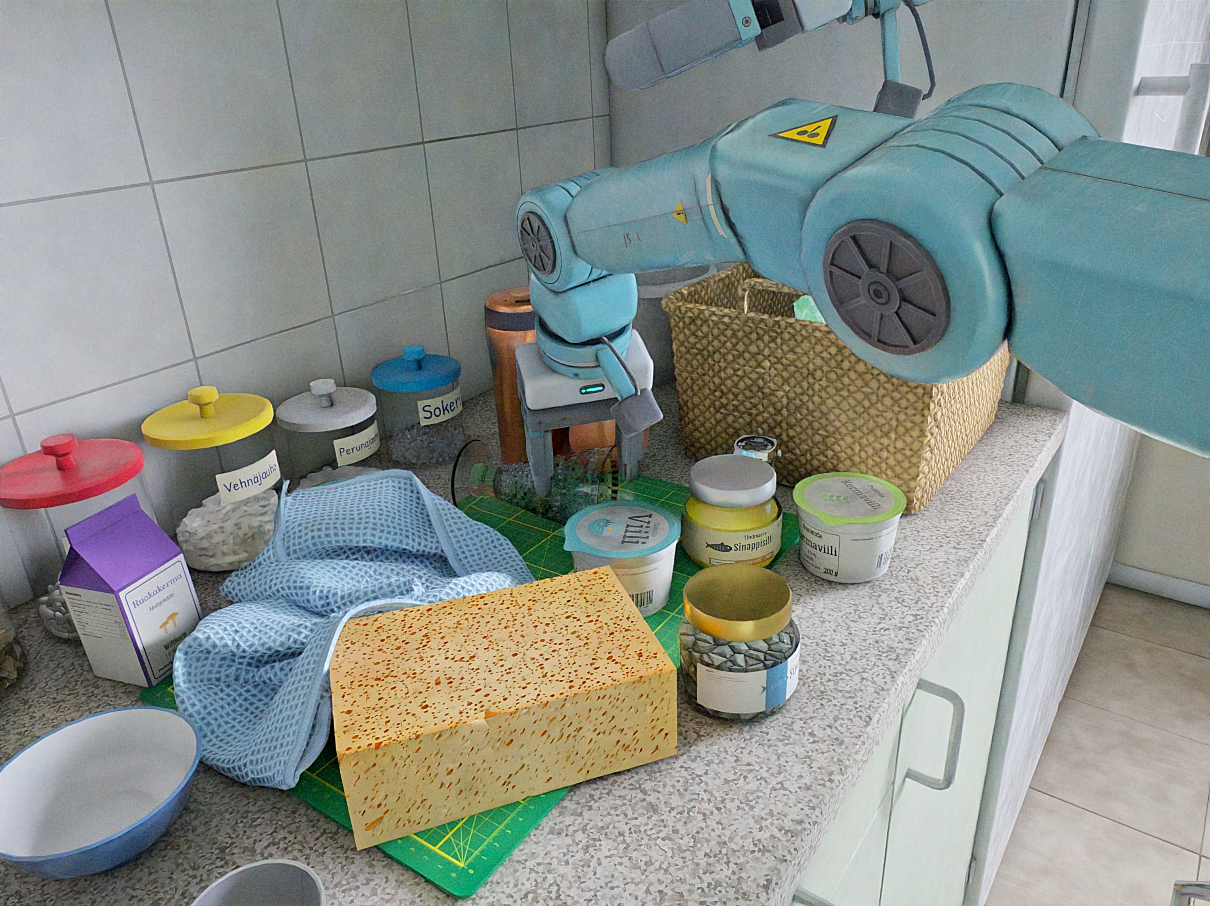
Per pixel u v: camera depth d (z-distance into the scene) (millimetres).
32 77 644
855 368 754
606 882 461
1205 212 275
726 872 464
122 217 715
